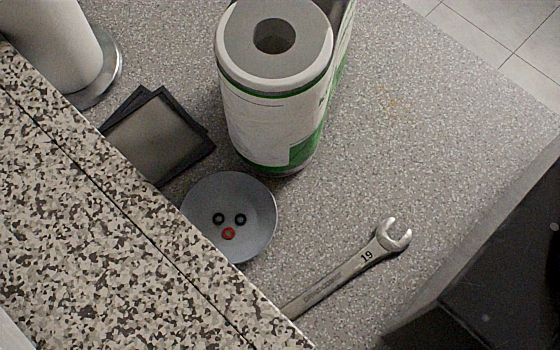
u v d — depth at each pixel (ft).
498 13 6.238
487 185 2.316
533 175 1.670
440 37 2.595
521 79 5.913
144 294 1.667
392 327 1.814
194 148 2.389
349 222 2.260
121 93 2.495
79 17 2.208
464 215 2.267
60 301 1.661
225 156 2.374
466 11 6.251
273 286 2.164
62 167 1.826
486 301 1.297
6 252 1.719
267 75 1.666
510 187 2.167
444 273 1.665
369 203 2.290
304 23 1.736
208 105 2.468
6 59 1.985
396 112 2.448
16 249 1.722
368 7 2.663
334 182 2.326
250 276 2.179
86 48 2.314
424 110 2.451
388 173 2.339
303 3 1.765
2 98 1.925
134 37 2.608
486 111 2.447
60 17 2.076
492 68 2.530
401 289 2.156
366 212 2.275
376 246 2.197
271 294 2.152
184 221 1.753
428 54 2.561
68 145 1.855
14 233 1.742
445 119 2.433
